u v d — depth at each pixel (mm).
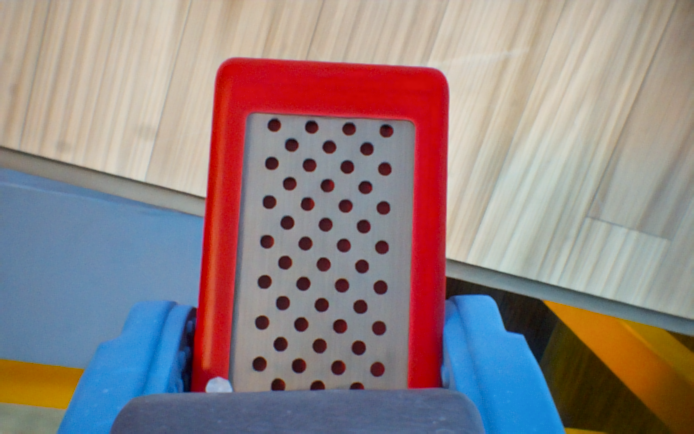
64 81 198
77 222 665
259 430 64
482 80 219
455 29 213
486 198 231
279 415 65
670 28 225
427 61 214
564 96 225
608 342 430
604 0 218
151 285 696
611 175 236
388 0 207
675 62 228
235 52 203
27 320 685
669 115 234
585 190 236
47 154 203
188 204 214
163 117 205
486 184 229
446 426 64
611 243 244
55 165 204
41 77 196
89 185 207
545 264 242
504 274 241
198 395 68
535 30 217
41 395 230
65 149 203
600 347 436
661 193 242
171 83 203
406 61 213
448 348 122
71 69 197
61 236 667
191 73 203
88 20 194
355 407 66
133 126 204
